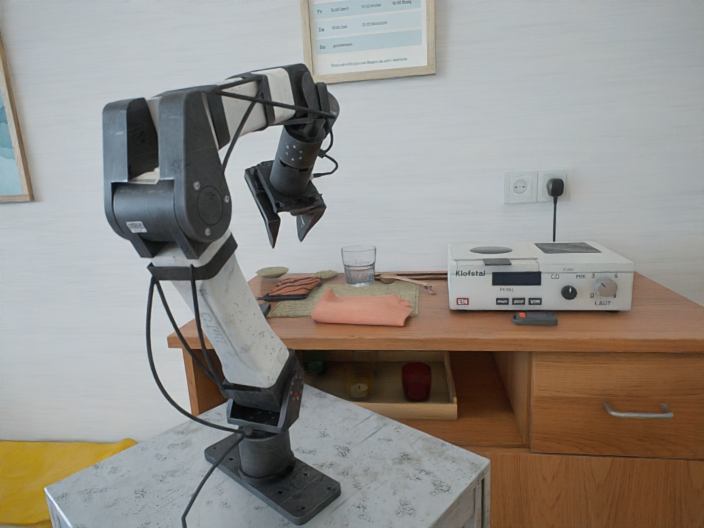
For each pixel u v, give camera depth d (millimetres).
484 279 887
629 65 1119
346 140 1260
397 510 505
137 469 602
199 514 516
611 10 1099
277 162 645
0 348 1594
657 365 763
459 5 1145
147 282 1450
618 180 1179
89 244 1451
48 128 1385
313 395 771
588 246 995
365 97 1228
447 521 514
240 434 547
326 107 596
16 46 1343
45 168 1416
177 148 365
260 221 1349
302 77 552
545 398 804
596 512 838
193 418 492
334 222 1316
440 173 1242
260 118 498
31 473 1436
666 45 1098
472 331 815
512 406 966
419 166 1246
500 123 1192
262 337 513
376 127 1240
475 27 1151
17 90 1373
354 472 572
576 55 1131
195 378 931
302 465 575
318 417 702
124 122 384
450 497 520
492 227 1253
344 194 1294
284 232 1345
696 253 1190
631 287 840
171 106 365
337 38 1198
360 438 642
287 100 533
